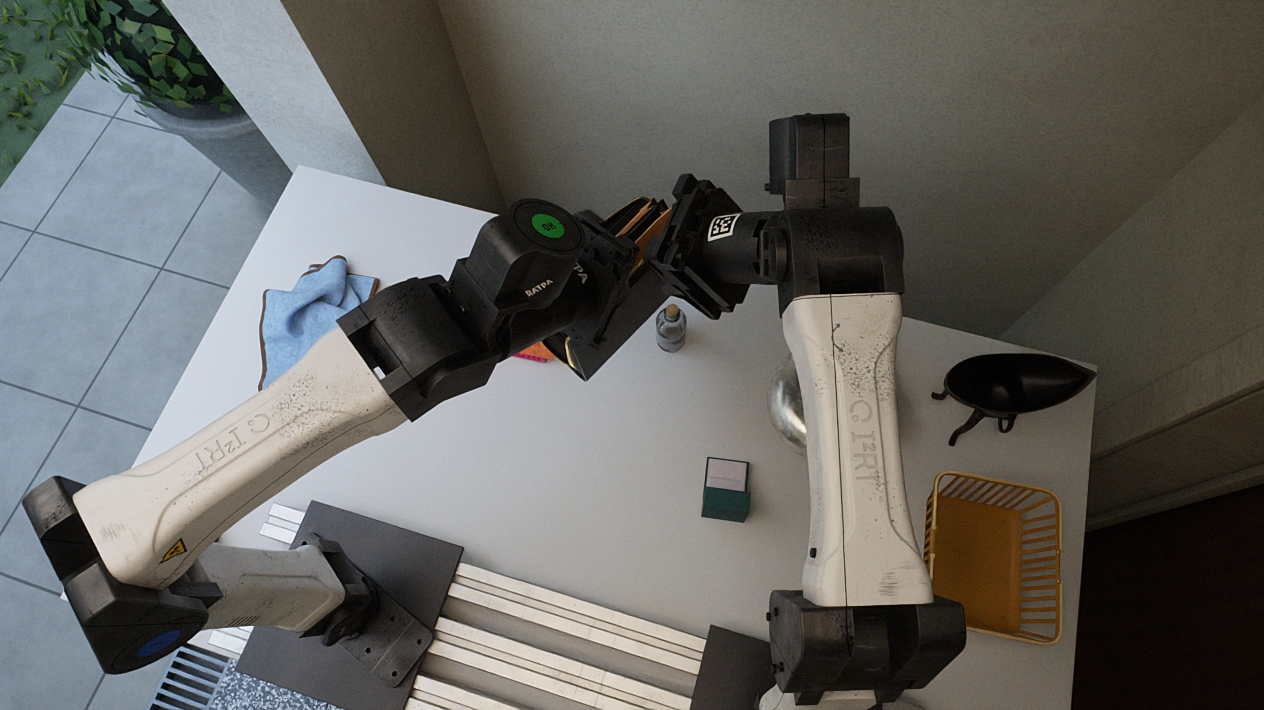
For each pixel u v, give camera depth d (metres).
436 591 0.864
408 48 1.232
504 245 0.485
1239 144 0.996
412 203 1.115
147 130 2.194
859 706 0.520
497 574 0.875
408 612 0.848
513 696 0.863
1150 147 1.105
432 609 0.856
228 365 1.024
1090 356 1.251
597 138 1.498
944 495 0.938
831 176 0.514
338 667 0.836
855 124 1.245
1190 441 0.980
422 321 0.494
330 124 1.154
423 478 0.960
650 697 0.823
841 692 0.509
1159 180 1.157
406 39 1.219
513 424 0.984
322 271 1.058
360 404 0.471
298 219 1.109
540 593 0.866
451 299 0.533
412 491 0.954
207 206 2.092
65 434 1.853
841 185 0.514
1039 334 1.493
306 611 0.688
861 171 1.348
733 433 0.973
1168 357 1.023
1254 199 0.932
